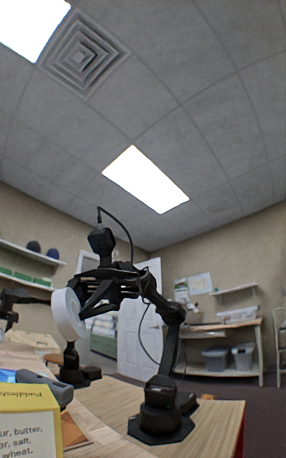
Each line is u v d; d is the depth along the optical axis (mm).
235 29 510
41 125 1174
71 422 116
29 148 1367
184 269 3134
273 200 2269
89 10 402
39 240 1977
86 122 1249
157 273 2476
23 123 1096
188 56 772
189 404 342
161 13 473
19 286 1533
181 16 487
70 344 613
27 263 1728
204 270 2836
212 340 2170
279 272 1936
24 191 1937
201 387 1430
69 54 660
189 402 347
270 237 2228
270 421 480
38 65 671
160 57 790
